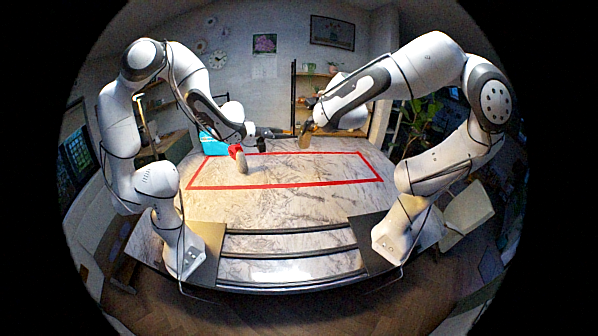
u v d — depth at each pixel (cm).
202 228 53.8
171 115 144.9
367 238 52.1
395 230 41.1
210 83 135.4
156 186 24.7
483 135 9.0
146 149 115.9
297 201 73.8
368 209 68.4
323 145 128.6
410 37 110.2
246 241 54.1
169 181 27.3
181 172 91.6
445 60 8.7
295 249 52.3
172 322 46.1
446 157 20.2
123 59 7.1
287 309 82.6
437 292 60.6
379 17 80.2
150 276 74.6
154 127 132.9
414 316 52.1
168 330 36.4
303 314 78.8
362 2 72.6
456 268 69.7
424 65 12.6
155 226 27.6
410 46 13.1
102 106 8.2
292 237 56.9
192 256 39.0
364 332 57.0
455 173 18.6
